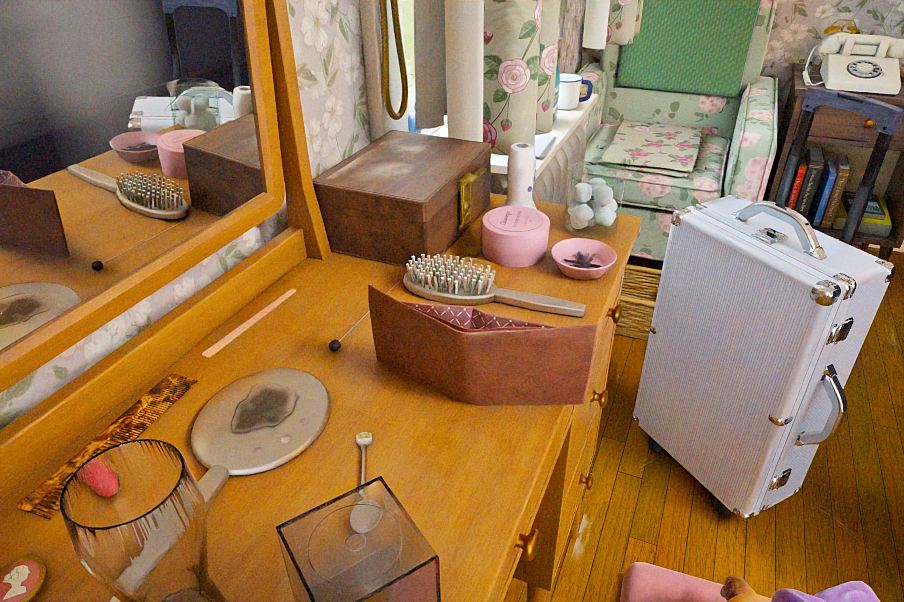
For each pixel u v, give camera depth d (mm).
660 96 2258
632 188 1901
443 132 1346
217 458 544
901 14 2031
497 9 902
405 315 592
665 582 764
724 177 2055
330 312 745
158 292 737
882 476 1465
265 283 783
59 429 555
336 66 972
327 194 821
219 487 520
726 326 1200
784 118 2189
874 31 2081
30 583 448
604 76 2288
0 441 513
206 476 524
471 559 469
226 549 478
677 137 2077
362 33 1013
